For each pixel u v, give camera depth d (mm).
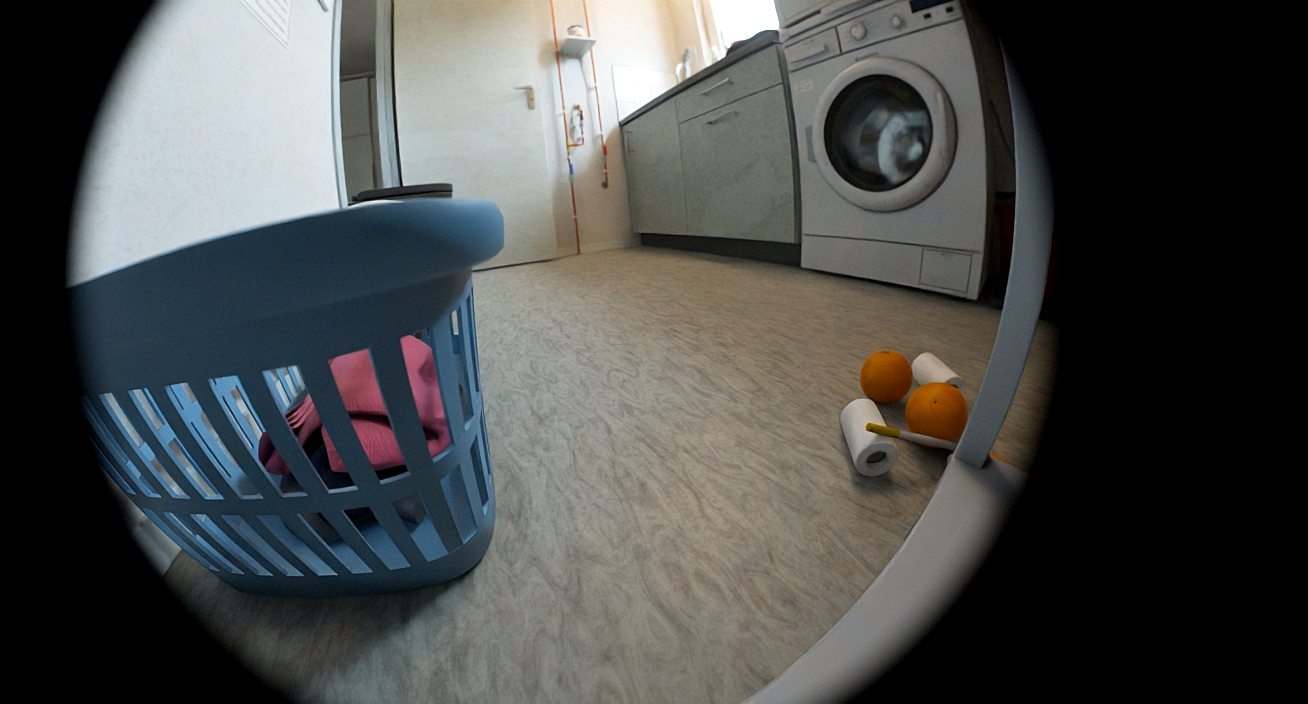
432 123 1556
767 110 948
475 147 1650
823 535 159
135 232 159
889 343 396
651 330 643
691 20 1766
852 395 308
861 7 493
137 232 162
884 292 632
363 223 80
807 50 695
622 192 2102
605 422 367
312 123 610
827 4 580
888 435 184
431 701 85
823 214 845
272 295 69
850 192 702
